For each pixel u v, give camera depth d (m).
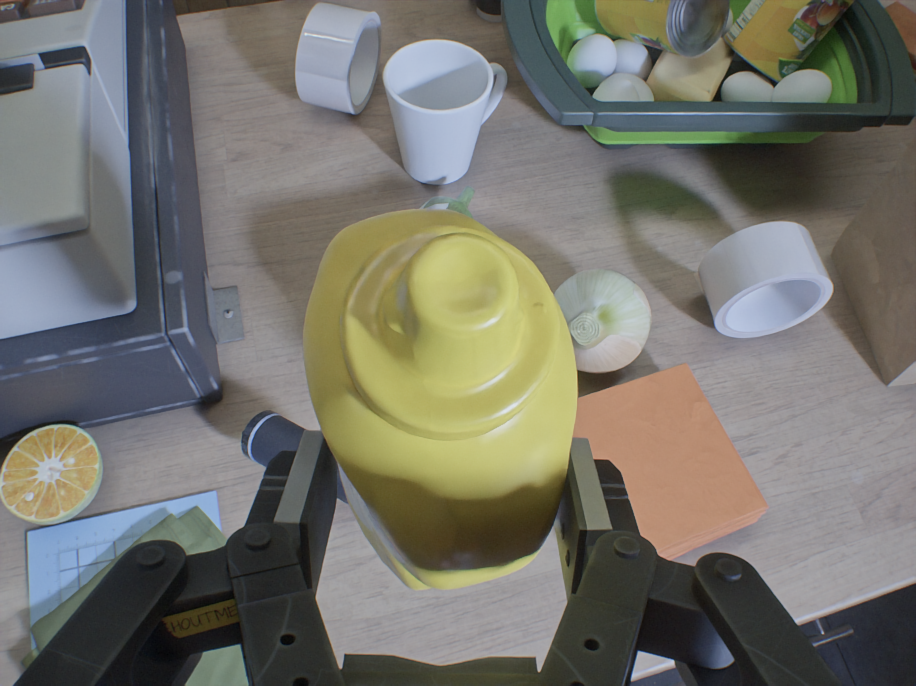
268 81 0.745
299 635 0.116
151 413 0.557
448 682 0.117
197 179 0.669
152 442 0.551
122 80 0.565
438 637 0.501
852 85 0.692
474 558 0.166
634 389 0.563
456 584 0.176
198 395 0.555
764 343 0.638
